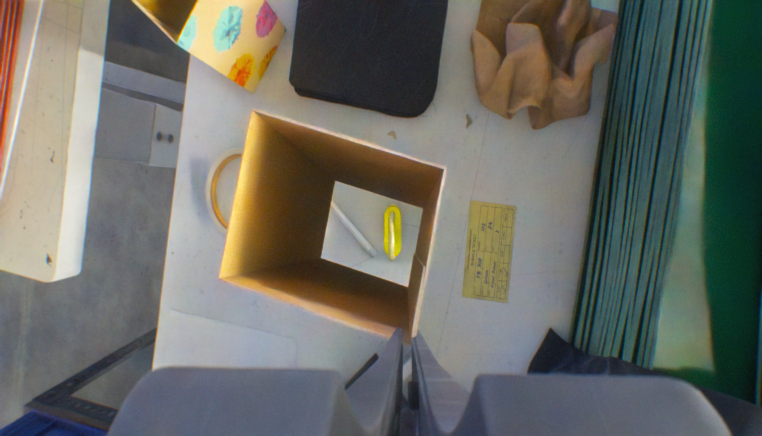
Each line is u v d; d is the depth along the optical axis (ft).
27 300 4.225
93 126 1.663
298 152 0.638
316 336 1.559
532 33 1.247
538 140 1.482
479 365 1.540
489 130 1.488
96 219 4.144
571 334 1.487
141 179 4.100
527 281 1.514
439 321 1.536
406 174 0.539
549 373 1.497
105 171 4.111
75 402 2.605
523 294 1.517
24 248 1.586
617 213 1.287
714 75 1.011
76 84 1.547
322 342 1.560
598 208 1.420
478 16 1.466
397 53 1.364
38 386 4.275
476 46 1.296
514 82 1.310
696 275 1.041
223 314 1.569
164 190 4.097
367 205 1.522
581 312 1.454
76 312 4.210
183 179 1.545
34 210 1.576
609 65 1.457
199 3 0.990
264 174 0.513
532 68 1.253
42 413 2.434
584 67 1.257
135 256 4.150
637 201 1.199
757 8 0.998
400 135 1.502
